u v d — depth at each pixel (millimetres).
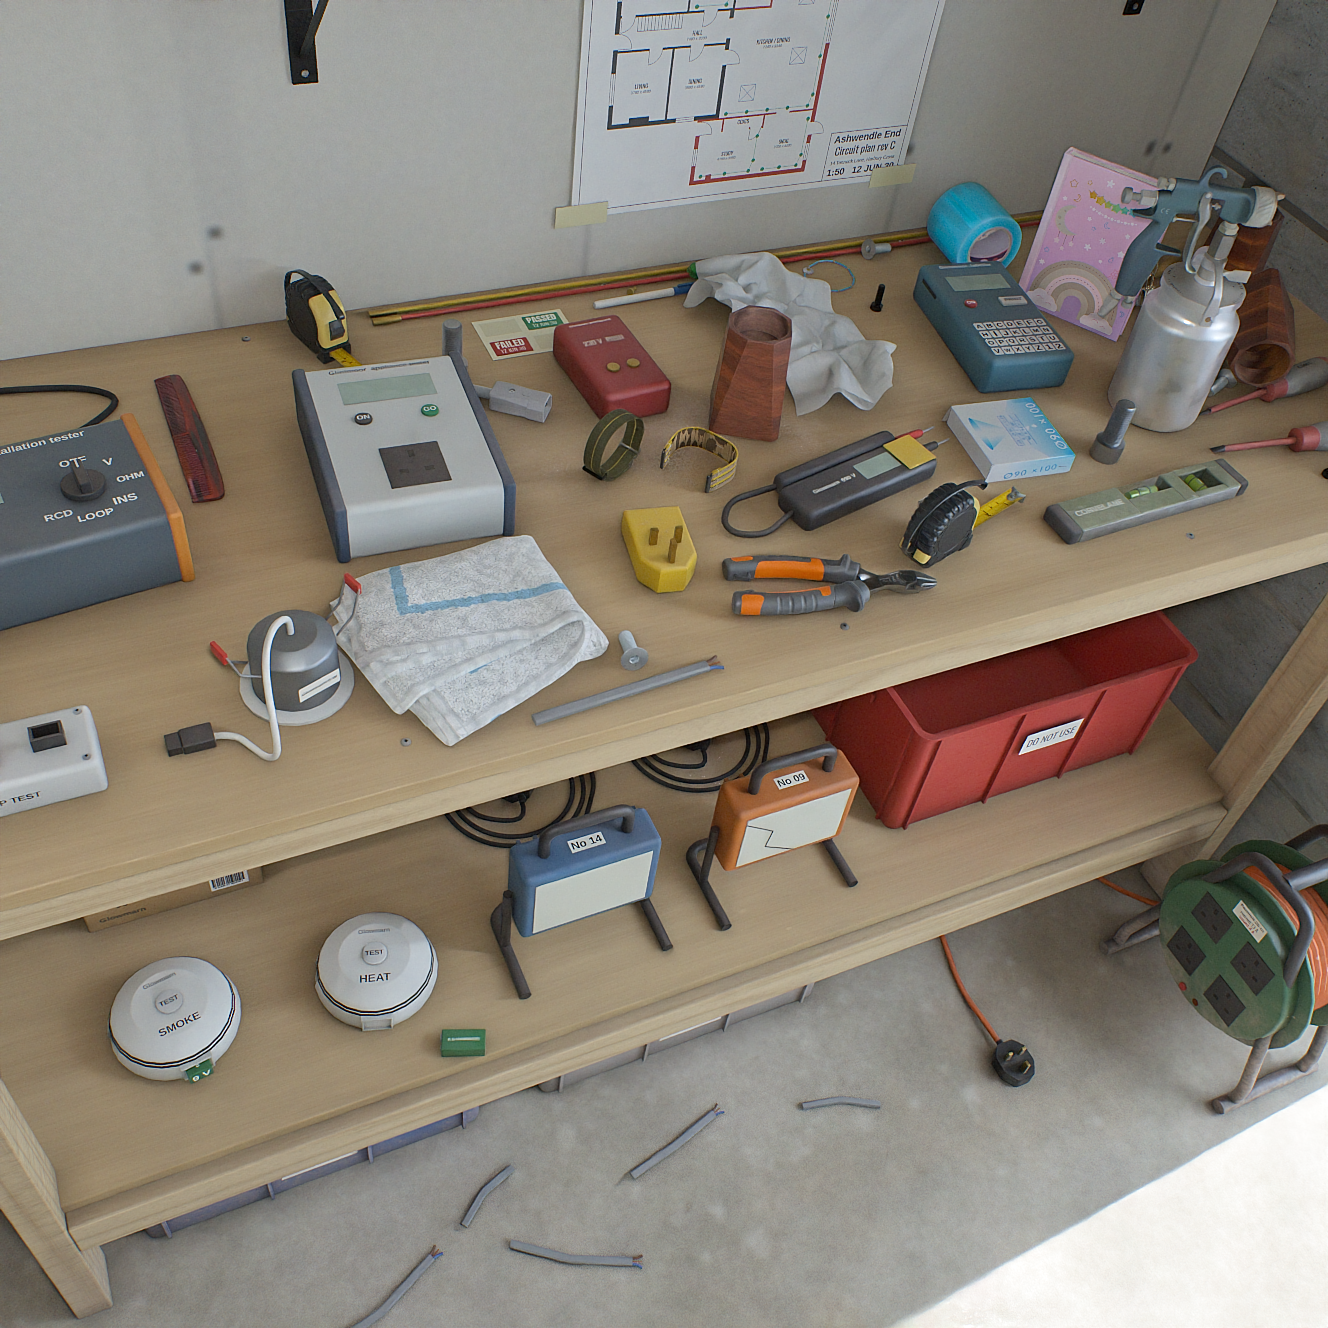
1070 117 1622
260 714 1019
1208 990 1789
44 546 1016
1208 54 1641
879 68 1453
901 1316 1589
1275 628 1860
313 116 1237
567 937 1592
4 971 1486
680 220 1493
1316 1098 1843
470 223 1386
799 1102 1756
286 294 1319
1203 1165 1759
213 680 1041
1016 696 1932
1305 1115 1824
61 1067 1420
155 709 1015
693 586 1170
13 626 1049
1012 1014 1879
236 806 964
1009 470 1313
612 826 1489
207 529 1152
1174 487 1314
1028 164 1649
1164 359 1342
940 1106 1774
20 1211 1256
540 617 1076
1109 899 2031
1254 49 1667
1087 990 1919
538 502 1223
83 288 1264
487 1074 1485
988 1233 1667
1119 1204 1711
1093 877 1826
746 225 1536
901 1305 1598
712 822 1599
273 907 1576
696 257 1540
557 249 1453
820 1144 1721
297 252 1329
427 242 1381
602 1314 1554
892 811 1724
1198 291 1307
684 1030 1744
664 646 1118
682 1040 1782
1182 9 1573
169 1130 1388
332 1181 1623
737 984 1595
